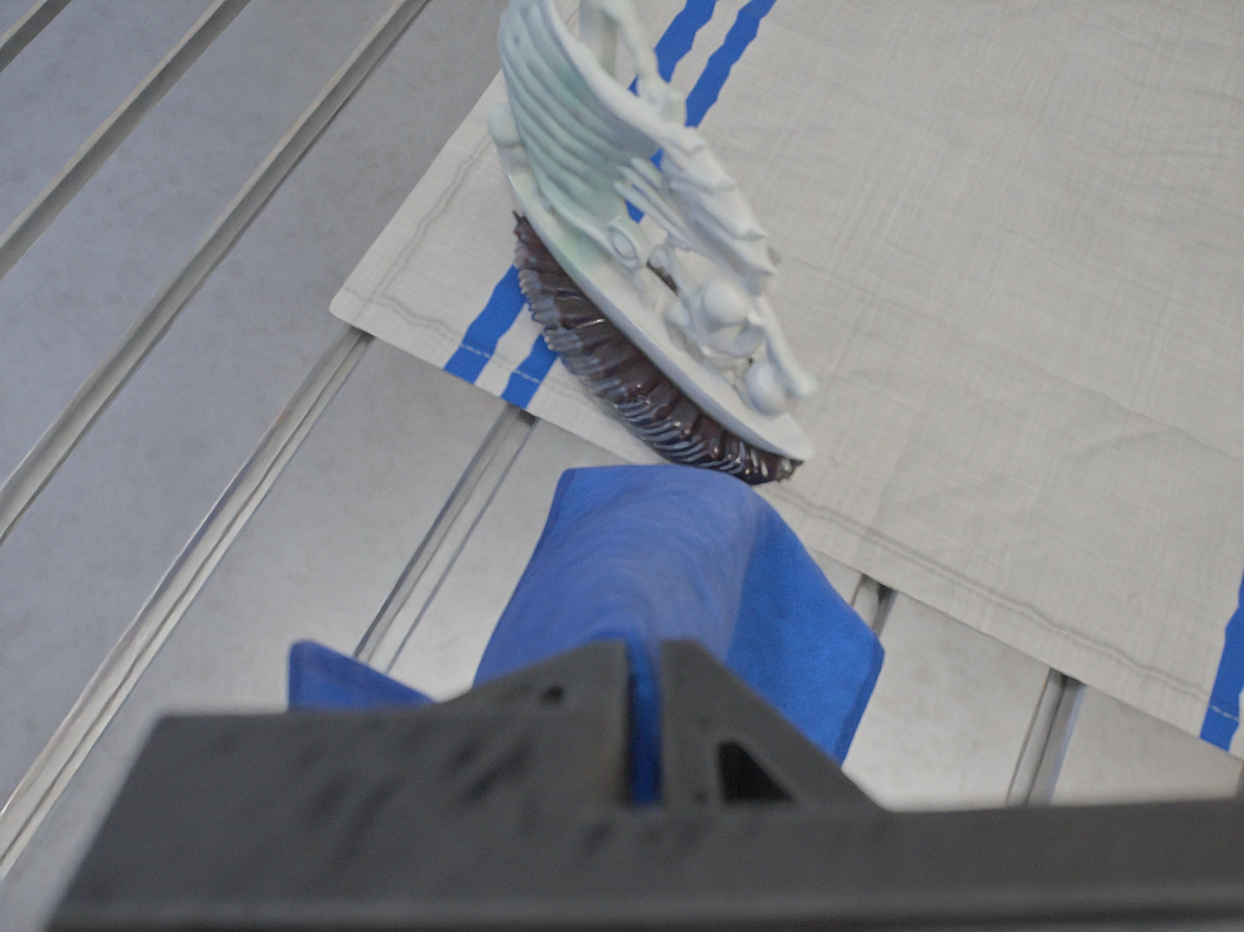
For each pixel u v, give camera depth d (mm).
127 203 303
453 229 303
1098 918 53
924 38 341
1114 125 330
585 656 104
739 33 338
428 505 270
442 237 302
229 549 264
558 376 286
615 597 132
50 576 258
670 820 58
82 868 56
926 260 306
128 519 265
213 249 305
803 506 274
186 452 273
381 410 280
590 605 134
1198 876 53
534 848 56
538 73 211
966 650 261
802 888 53
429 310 292
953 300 301
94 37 328
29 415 275
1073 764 251
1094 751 253
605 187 230
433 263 298
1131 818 56
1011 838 56
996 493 278
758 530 253
